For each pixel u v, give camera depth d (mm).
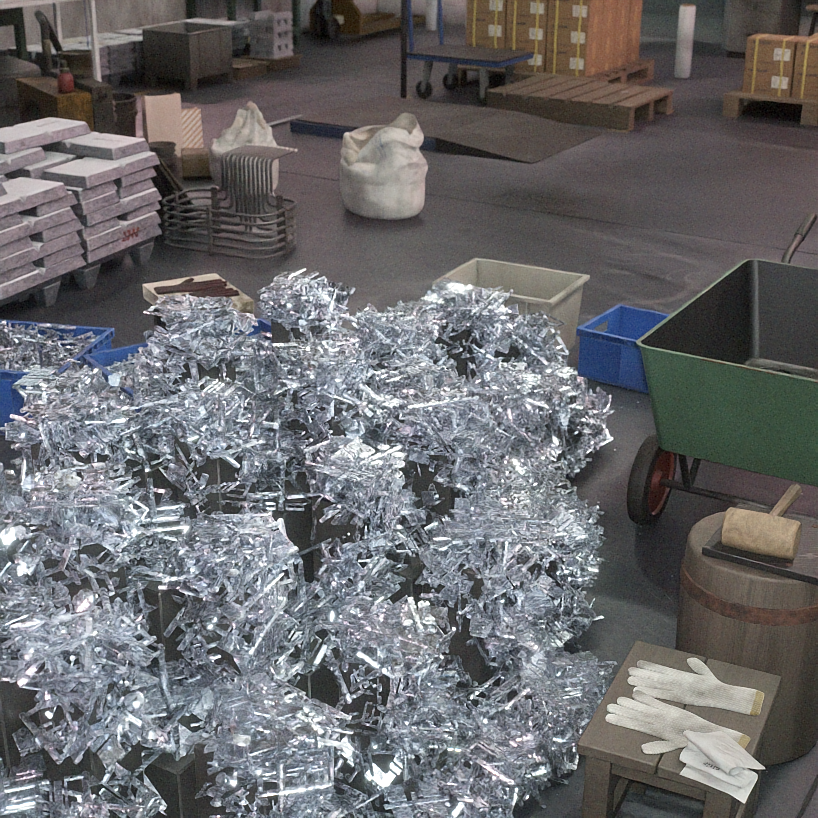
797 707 2485
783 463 2966
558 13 8889
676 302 5036
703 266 5463
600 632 2939
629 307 4456
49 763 1939
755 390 2908
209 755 2010
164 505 2265
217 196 5800
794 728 2500
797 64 8185
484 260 4673
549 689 2469
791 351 3619
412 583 2550
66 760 1913
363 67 10151
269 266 5433
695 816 2387
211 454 2241
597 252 5640
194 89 9164
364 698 2282
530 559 2491
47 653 1809
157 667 2124
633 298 5078
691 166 7133
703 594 2446
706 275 5350
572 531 2745
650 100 8192
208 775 1988
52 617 1850
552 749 2396
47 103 5951
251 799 1993
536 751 2330
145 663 1885
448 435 2622
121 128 7006
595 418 3672
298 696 2029
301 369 2585
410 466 2718
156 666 2127
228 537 2154
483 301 3320
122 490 2033
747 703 2203
